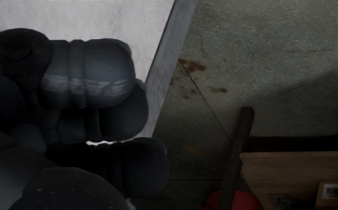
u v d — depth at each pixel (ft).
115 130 0.525
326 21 6.151
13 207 0.317
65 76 0.471
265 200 7.691
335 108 7.100
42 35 0.484
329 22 6.151
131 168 0.549
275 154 6.954
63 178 0.327
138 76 1.579
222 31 6.617
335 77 6.718
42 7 1.307
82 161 0.556
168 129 8.252
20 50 0.472
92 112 0.521
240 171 7.336
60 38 1.348
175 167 8.933
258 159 7.055
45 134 0.528
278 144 7.894
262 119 7.589
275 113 7.439
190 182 9.145
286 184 7.301
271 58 6.742
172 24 1.712
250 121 7.402
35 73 0.463
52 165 0.353
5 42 0.478
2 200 0.319
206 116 7.826
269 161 7.031
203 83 7.350
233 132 7.940
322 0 5.964
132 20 1.568
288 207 7.662
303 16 6.176
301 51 6.549
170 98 7.730
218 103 7.566
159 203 9.875
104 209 0.321
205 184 9.082
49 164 0.352
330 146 7.658
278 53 6.657
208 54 6.945
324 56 6.521
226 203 6.839
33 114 0.487
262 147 8.030
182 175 9.052
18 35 0.483
